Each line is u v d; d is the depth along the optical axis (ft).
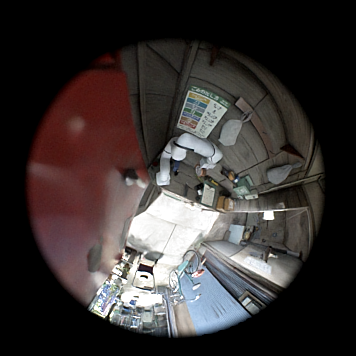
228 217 5.265
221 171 2.123
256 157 0.673
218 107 0.379
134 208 0.499
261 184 1.043
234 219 5.462
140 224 3.545
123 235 0.336
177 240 3.753
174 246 3.550
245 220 6.243
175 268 2.677
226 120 0.561
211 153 0.847
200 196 2.485
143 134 0.749
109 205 0.171
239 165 1.363
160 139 1.489
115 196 0.207
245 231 3.006
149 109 0.419
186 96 0.377
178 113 0.858
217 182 2.921
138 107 0.275
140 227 3.480
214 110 0.485
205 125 0.935
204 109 0.560
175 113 0.861
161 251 3.202
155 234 3.583
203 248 3.347
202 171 1.591
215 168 2.166
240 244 2.299
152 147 1.373
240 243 2.366
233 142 0.820
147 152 1.239
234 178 1.639
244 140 0.653
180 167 2.608
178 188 2.366
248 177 1.351
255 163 0.824
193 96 0.344
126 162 0.208
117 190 0.213
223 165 1.828
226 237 4.136
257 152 0.559
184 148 0.753
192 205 4.704
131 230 3.217
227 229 4.872
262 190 1.139
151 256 2.837
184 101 0.517
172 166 2.539
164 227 3.875
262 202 1.105
